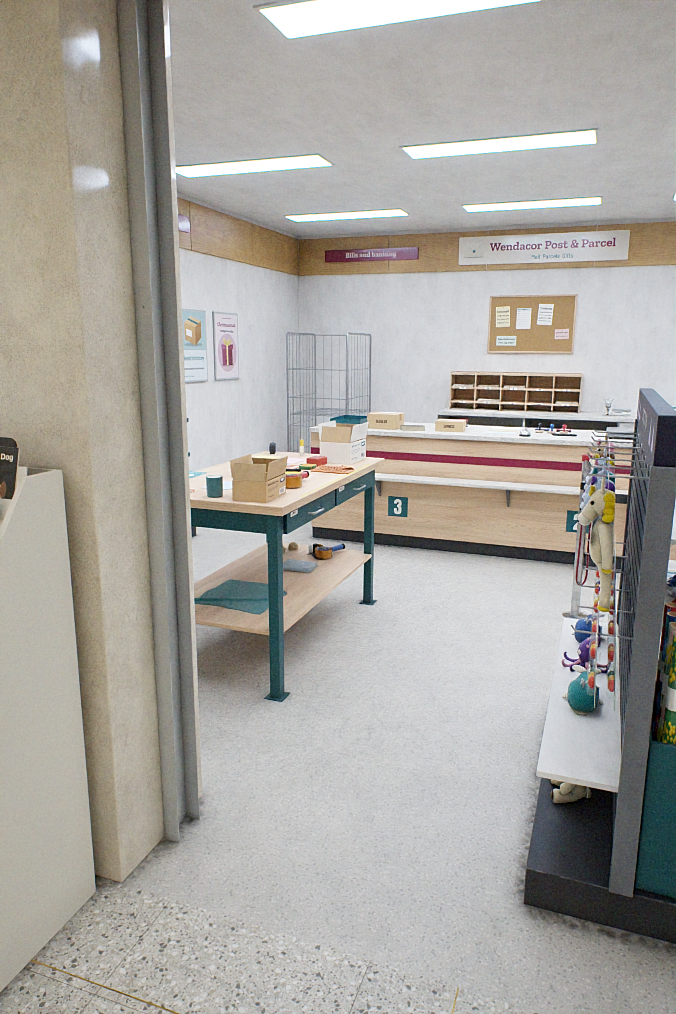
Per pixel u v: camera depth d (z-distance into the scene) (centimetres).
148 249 187.6
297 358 847.9
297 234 810.4
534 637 389.5
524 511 523.8
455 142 440.2
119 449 191.9
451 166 502.1
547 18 277.0
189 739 232.2
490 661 359.2
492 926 195.0
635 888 193.0
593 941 190.4
